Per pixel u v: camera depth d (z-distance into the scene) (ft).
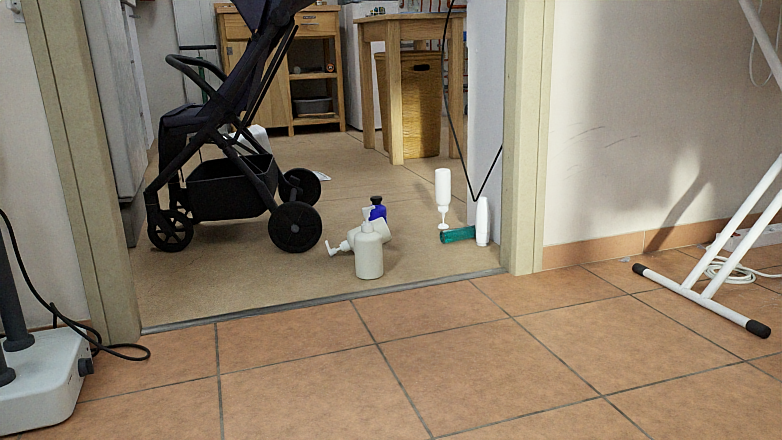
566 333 4.138
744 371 3.617
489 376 3.652
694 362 3.730
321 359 3.917
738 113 5.456
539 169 4.892
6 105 3.604
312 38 12.704
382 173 9.238
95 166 3.826
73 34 3.580
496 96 5.564
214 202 5.855
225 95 5.476
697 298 4.465
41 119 3.683
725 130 5.465
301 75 12.858
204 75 12.996
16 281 3.904
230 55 12.221
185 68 5.413
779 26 5.214
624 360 3.777
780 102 5.578
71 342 3.723
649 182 5.358
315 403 3.446
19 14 3.486
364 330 4.284
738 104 5.425
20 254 3.865
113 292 4.090
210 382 3.702
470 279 5.108
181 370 3.851
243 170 5.693
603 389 3.481
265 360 3.931
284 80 12.708
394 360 3.871
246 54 5.527
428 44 14.947
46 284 3.968
